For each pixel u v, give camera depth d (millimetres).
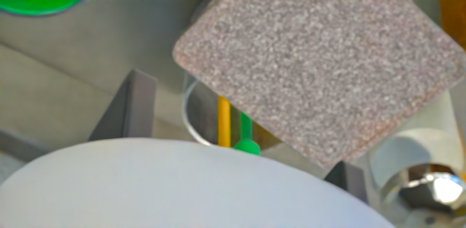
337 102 444
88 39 636
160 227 112
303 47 425
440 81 437
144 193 117
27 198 120
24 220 116
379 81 436
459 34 526
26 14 526
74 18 626
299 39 422
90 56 644
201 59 428
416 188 544
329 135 455
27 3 532
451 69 433
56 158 126
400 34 421
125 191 117
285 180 126
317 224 121
